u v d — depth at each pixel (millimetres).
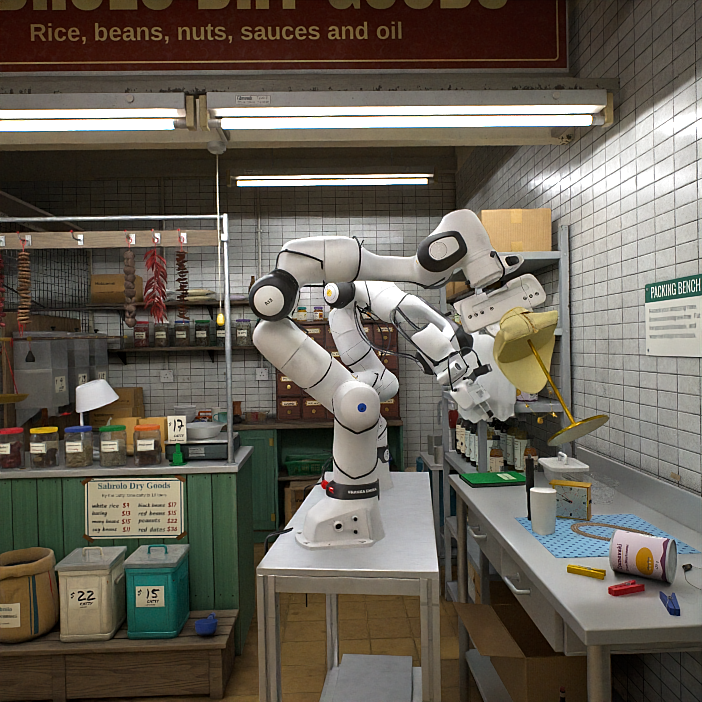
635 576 1210
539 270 2655
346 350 1966
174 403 4360
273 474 4020
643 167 1753
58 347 3206
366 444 1413
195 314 4356
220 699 2255
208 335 4200
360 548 1377
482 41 2190
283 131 2208
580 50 2172
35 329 3343
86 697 2246
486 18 2189
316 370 1401
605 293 2016
